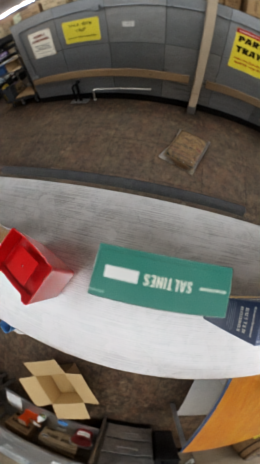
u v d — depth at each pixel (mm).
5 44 1984
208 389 1027
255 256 370
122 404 1195
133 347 329
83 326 347
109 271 180
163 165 1939
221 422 500
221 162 1936
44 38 1125
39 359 1368
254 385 578
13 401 938
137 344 331
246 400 543
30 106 2605
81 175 1054
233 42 867
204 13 580
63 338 338
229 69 1320
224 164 1926
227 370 291
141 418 1113
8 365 1316
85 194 438
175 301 168
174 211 413
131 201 426
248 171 1892
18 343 1418
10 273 292
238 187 1826
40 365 1091
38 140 2210
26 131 2323
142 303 169
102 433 825
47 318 353
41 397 986
